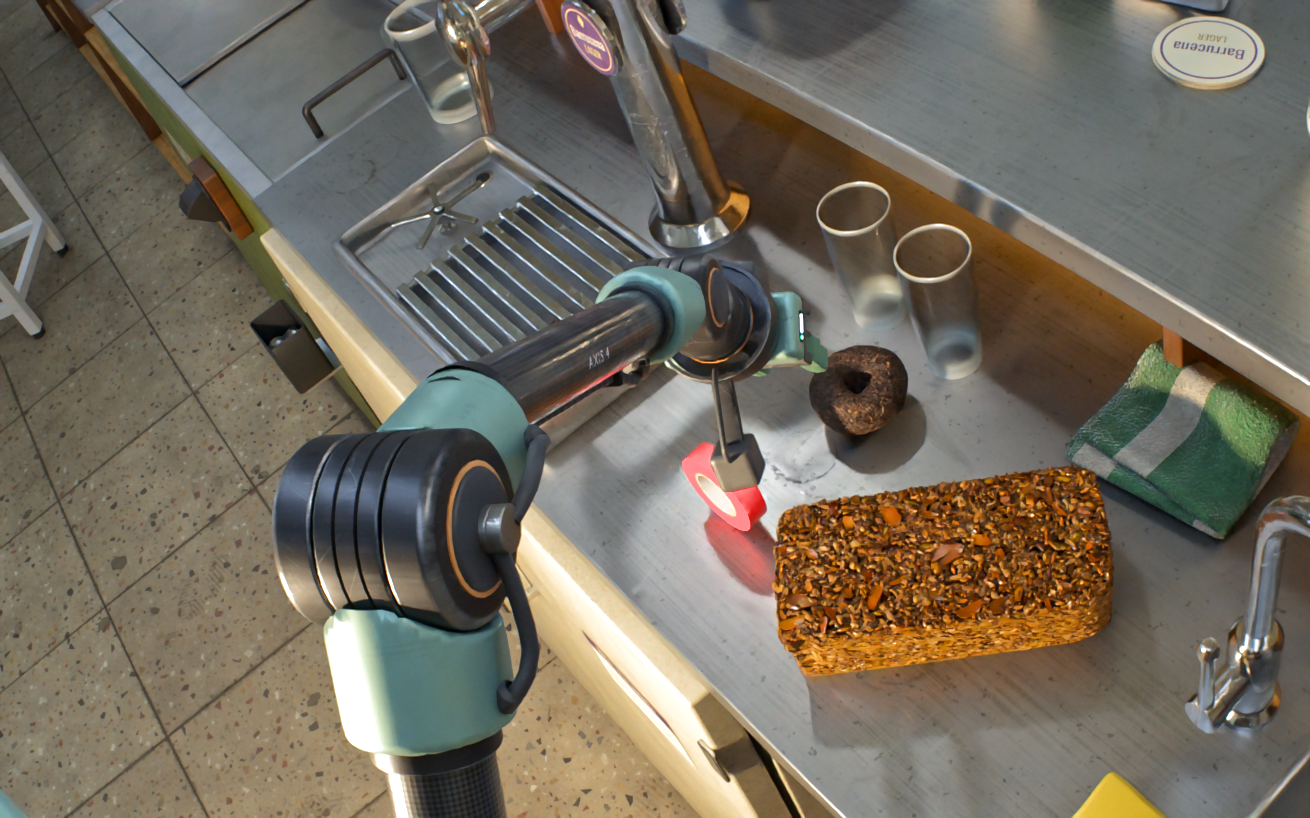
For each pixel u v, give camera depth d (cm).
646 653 106.2
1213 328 82.7
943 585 90.5
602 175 141.9
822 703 94.4
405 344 133.9
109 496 276.7
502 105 157.1
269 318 217.3
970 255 118.2
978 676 91.9
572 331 54.9
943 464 104.6
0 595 267.8
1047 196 94.4
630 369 65.1
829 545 95.5
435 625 40.7
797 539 97.1
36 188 385.3
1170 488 93.7
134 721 233.2
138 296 323.5
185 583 252.2
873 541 94.6
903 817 86.8
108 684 241.2
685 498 110.4
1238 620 78.3
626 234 128.9
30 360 322.5
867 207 126.3
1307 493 91.9
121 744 230.6
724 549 105.9
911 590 91.2
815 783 90.5
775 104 115.8
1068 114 99.4
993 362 109.6
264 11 201.9
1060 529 90.6
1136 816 78.1
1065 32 106.1
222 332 301.1
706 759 116.7
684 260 68.5
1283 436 94.1
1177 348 96.7
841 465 107.7
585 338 55.1
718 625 101.5
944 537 93.0
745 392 115.9
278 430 272.4
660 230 130.7
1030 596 88.0
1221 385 95.4
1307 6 99.6
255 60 194.4
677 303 64.0
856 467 107.1
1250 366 81.6
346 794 209.8
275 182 162.5
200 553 256.3
